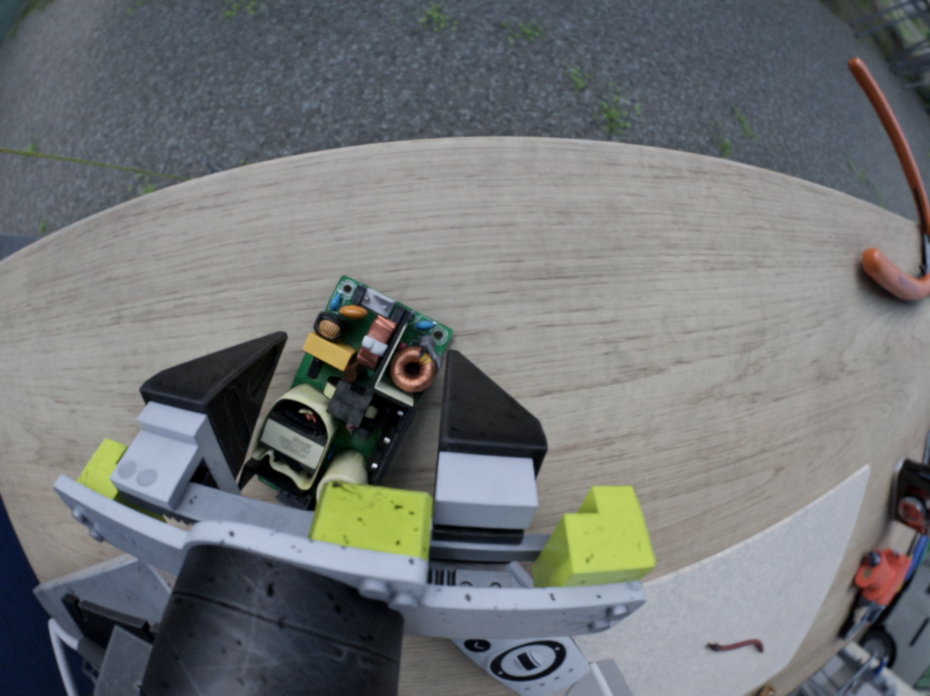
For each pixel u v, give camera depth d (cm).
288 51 82.6
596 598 6.9
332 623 5.4
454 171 15.6
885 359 21.0
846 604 26.7
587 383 17.3
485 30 88.2
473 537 8.9
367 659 5.4
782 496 20.2
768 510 20.1
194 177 84.0
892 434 22.7
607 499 8.4
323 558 5.9
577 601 6.9
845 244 18.9
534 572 9.2
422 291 16.0
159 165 81.7
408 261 15.8
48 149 71.6
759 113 100.4
